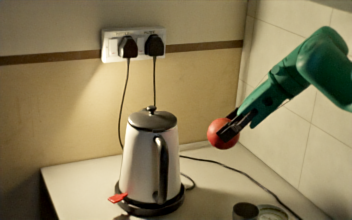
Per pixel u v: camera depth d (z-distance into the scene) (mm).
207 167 1356
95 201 1171
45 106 1241
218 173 1329
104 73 1275
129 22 1248
